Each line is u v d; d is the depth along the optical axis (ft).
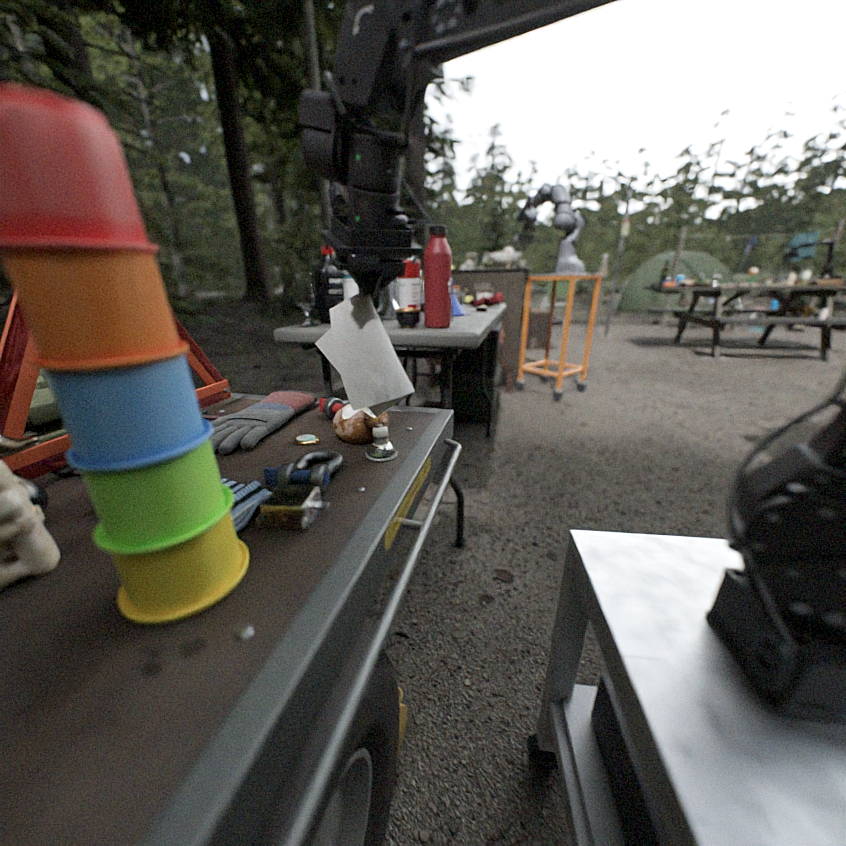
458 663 2.881
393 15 0.974
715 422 7.488
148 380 0.782
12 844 0.575
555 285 9.490
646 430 7.165
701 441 6.644
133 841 0.575
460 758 2.309
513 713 2.542
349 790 1.632
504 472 5.713
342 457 1.720
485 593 3.518
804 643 0.941
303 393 2.513
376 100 1.083
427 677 2.784
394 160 1.214
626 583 1.394
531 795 2.137
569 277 7.996
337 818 1.497
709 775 0.855
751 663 1.008
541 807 2.088
